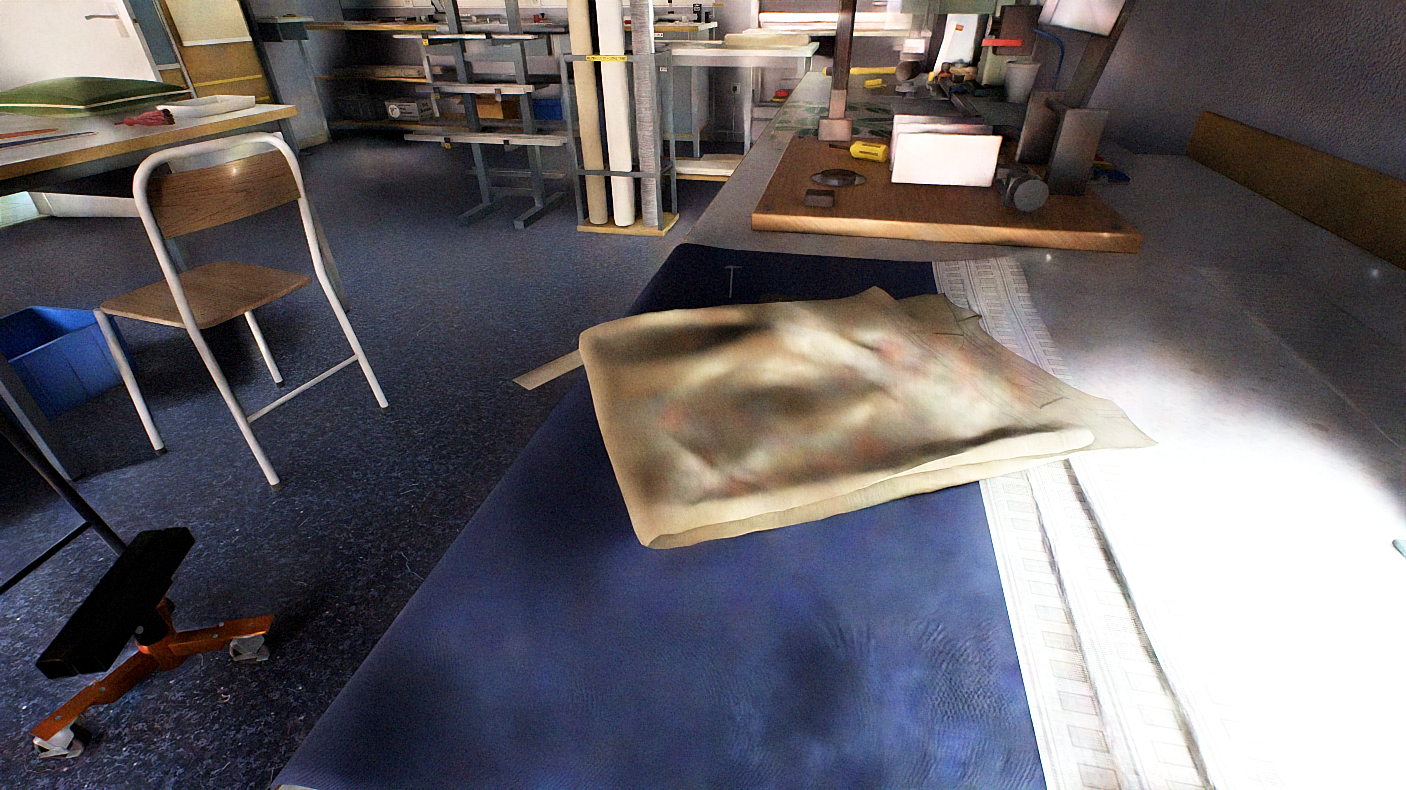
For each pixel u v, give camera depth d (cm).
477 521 28.9
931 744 20.5
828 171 75.5
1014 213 62.9
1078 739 20.6
